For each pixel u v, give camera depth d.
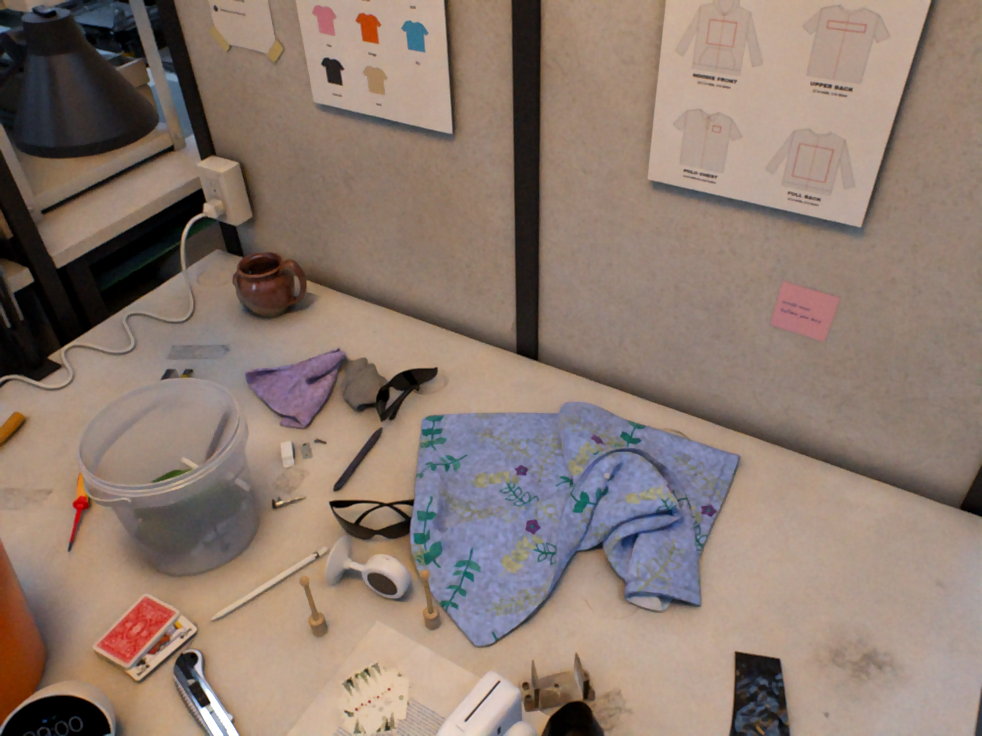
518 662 1.002
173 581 1.113
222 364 1.467
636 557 1.073
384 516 1.185
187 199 1.777
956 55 0.864
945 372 1.071
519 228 1.299
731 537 1.134
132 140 0.914
